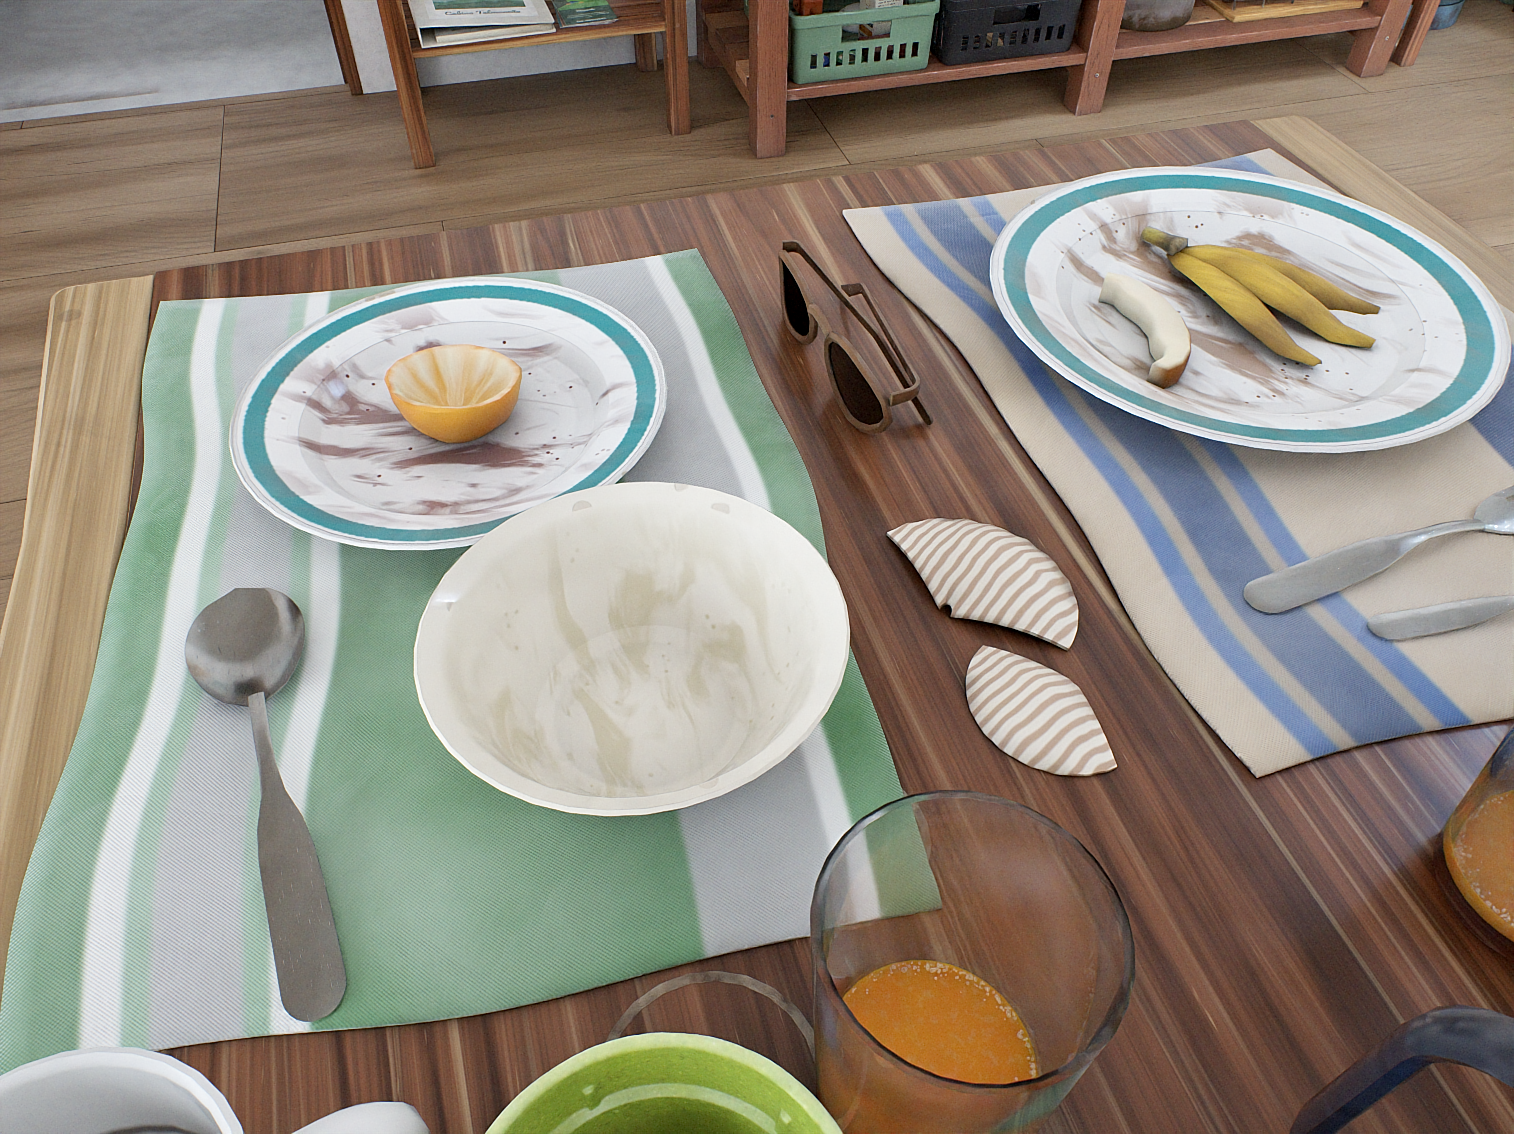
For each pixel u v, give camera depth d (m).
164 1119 0.274
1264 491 0.531
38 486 0.533
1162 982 0.373
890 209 0.701
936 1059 0.331
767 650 0.436
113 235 2.095
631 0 2.276
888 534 0.510
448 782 0.421
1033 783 0.424
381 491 0.519
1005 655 0.459
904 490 0.533
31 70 2.571
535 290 0.601
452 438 0.520
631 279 0.647
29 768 0.427
